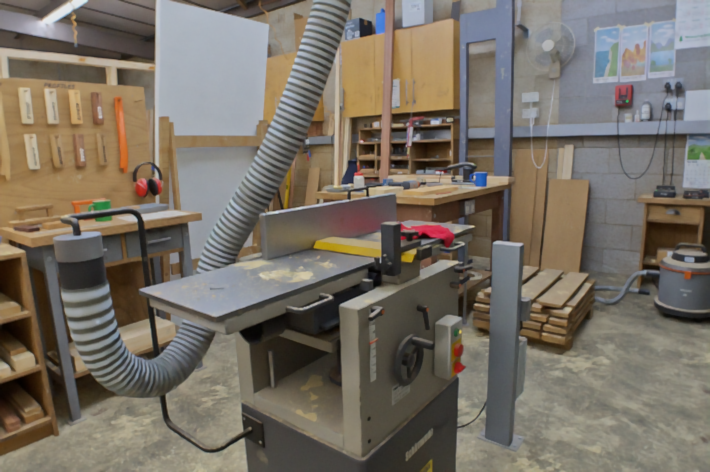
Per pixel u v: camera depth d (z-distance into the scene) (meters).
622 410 1.921
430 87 4.487
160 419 1.960
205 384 2.267
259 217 1.284
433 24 4.353
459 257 4.420
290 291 0.925
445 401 1.363
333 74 5.601
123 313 2.558
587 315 2.973
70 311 0.979
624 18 3.635
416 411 1.239
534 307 2.553
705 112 3.351
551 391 2.108
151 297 0.922
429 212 2.465
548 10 3.987
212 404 2.081
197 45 2.574
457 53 4.361
